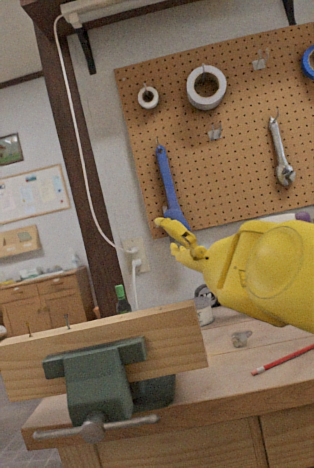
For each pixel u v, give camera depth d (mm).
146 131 1101
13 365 502
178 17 1102
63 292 3314
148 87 1067
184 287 1136
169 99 1092
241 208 1089
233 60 1073
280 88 1066
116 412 436
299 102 1064
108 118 1131
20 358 501
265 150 1077
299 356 582
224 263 389
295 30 1055
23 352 500
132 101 1100
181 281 1136
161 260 1138
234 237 394
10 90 3618
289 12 1057
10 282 3510
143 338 479
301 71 1059
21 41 2955
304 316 249
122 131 1130
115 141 1133
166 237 1133
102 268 1148
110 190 1140
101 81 1128
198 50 1079
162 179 1104
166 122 1095
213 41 1097
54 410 585
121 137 1131
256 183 1083
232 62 1073
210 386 552
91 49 1126
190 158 1095
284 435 539
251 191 1085
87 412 439
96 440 408
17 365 502
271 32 1061
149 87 1067
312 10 1070
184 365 484
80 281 3372
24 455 1893
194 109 1088
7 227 3680
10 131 3635
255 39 1065
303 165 1071
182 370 484
